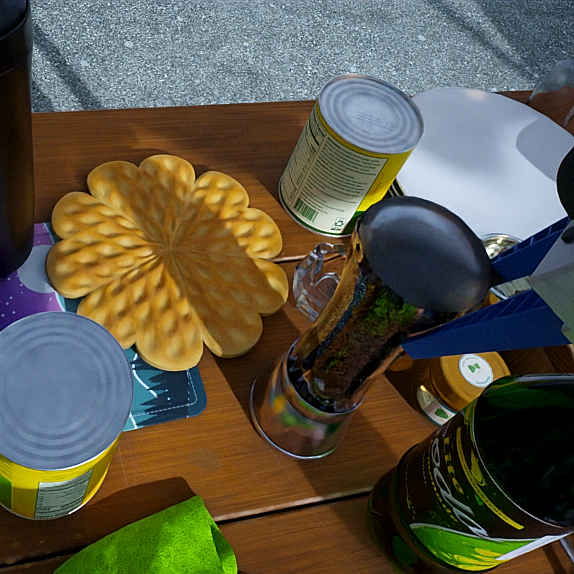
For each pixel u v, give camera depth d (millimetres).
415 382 485
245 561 398
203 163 582
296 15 2200
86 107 1816
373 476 440
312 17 2206
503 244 481
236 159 591
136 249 502
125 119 601
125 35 2018
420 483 348
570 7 2469
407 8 2315
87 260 493
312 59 2075
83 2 2083
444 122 615
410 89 2056
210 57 2012
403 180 554
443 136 611
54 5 2055
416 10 2315
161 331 465
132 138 588
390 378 484
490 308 276
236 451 437
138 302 477
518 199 576
